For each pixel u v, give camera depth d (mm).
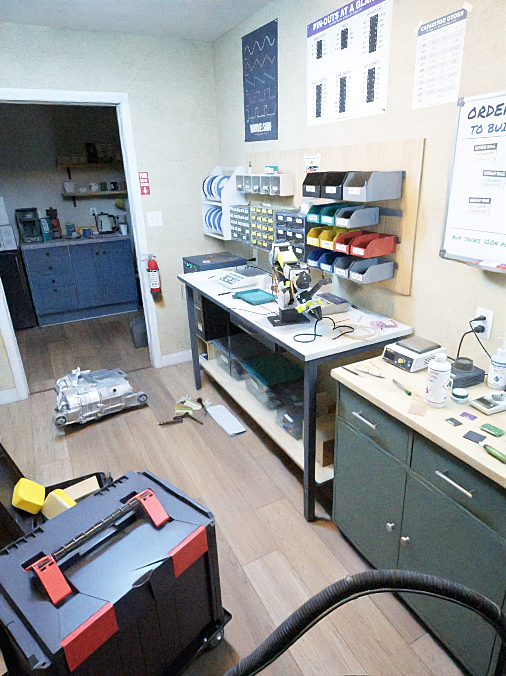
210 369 3254
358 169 2092
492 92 1459
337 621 1663
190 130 3330
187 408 3056
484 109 1498
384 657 1540
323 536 2036
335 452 1885
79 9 2488
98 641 1107
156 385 3498
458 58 1554
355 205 2142
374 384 1623
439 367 1405
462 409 1444
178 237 3539
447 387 1435
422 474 1436
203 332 3396
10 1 2346
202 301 3284
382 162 1949
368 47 1908
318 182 2218
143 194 3314
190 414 3071
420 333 1963
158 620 1299
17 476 2171
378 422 1586
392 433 1529
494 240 1556
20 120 4669
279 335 1952
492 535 1232
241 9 2574
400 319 2056
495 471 1158
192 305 3159
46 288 4751
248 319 2168
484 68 1482
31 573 1257
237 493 2319
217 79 3249
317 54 2210
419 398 1518
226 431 2841
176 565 1278
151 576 1211
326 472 2135
